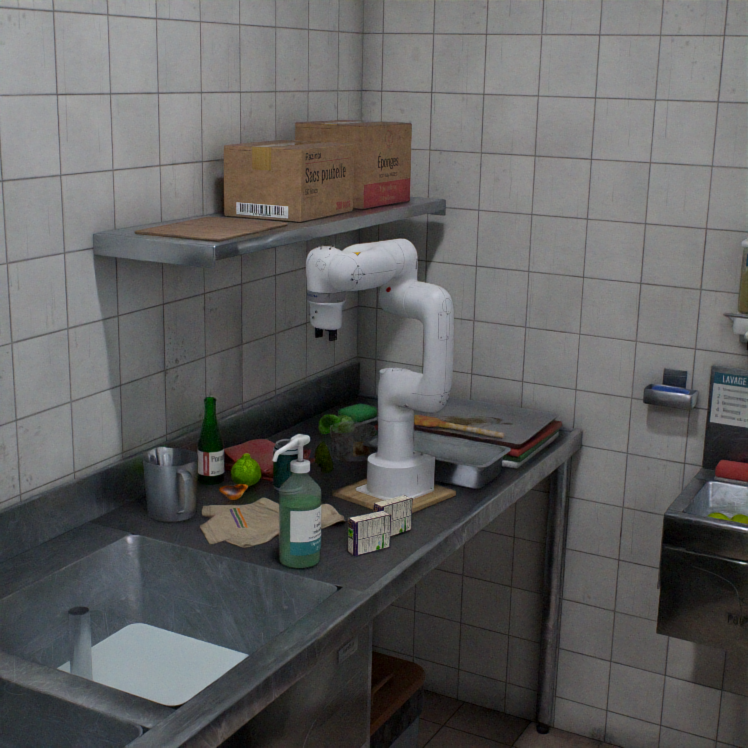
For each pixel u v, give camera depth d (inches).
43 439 91.69
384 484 101.67
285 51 113.93
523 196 121.76
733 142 110.65
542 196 120.77
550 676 130.06
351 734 86.31
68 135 89.51
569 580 128.60
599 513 125.21
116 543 93.03
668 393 116.16
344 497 102.94
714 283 114.28
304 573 87.93
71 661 85.88
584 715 131.26
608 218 117.95
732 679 122.00
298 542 87.93
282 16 112.64
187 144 102.48
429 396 97.68
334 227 103.39
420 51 123.83
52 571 87.34
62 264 90.86
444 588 136.56
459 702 138.36
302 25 115.93
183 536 94.32
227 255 89.67
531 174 120.84
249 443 112.49
